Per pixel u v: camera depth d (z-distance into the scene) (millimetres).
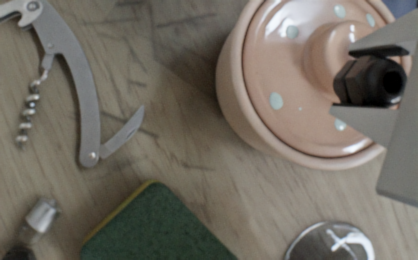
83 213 248
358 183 290
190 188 266
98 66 276
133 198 233
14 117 256
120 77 277
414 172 93
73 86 269
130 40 286
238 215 267
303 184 282
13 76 263
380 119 141
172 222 228
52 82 267
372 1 244
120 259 216
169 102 279
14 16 274
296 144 210
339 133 218
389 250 280
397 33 153
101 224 235
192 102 282
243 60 218
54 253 237
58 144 257
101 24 285
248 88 214
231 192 271
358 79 157
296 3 235
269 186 277
